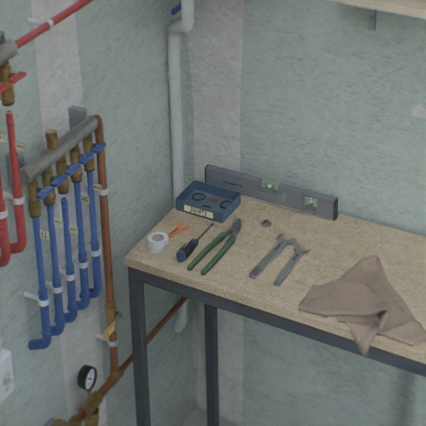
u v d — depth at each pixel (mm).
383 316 2574
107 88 2812
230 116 3140
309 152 3054
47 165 2516
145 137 3029
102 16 2730
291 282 2753
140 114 2982
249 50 3027
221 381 3546
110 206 2933
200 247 2892
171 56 3026
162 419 3449
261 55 3014
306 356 3333
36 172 2483
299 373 3372
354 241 2897
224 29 3040
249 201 3074
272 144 3105
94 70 2744
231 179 3092
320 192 3086
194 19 3077
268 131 3096
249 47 3023
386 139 2919
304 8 2894
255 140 3129
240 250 2876
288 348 3356
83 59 2692
